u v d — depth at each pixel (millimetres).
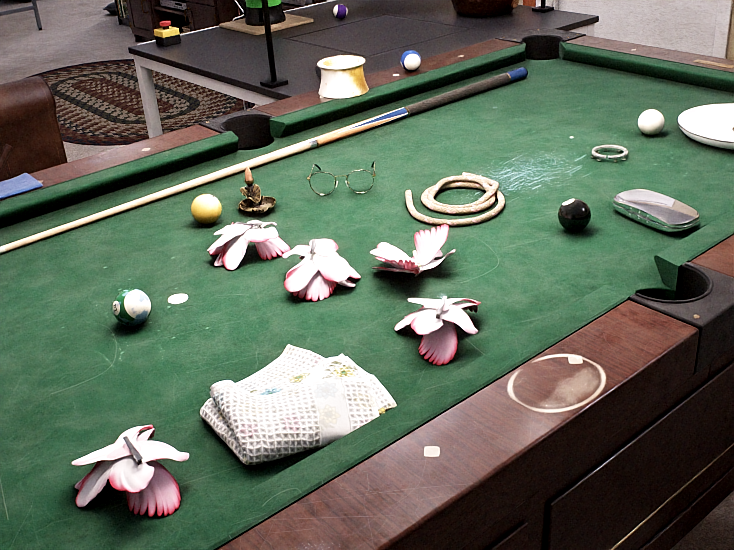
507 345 1100
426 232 1404
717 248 1293
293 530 834
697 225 1463
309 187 1731
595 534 1125
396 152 1877
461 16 3147
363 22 3164
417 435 950
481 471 891
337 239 1507
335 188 1717
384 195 1668
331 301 1315
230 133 1937
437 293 1315
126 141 4478
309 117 2023
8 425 1086
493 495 902
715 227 1359
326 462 921
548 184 1664
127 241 1559
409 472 898
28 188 1699
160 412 1091
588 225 1491
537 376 1034
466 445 930
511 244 1446
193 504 937
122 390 1140
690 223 1426
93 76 5774
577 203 1444
